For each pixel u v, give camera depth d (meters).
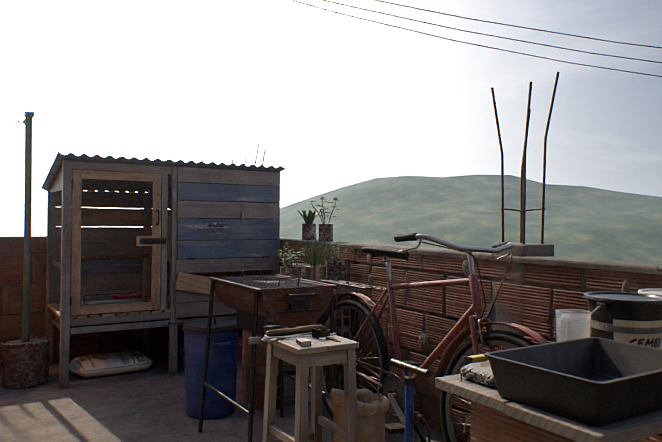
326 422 2.470
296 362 2.230
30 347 3.882
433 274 3.197
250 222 4.498
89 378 4.121
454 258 3.063
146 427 3.175
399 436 3.079
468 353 2.472
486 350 2.876
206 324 3.378
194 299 4.285
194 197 4.280
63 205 3.859
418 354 3.295
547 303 2.583
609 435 1.234
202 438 3.021
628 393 1.305
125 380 4.076
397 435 3.092
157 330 4.963
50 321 4.479
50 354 4.481
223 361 3.313
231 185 4.421
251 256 4.503
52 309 4.220
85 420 3.279
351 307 3.215
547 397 1.354
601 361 1.696
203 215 4.314
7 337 4.415
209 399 3.293
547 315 2.581
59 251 4.553
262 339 2.316
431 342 3.206
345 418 2.331
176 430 3.132
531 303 2.652
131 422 3.251
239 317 3.010
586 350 1.692
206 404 3.293
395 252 2.909
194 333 3.297
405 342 3.391
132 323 4.085
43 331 4.535
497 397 1.476
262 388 3.439
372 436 2.412
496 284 2.826
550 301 2.574
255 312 2.630
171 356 4.218
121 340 4.822
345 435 2.349
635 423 1.302
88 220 4.655
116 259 4.763
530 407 1.399
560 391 1.322
